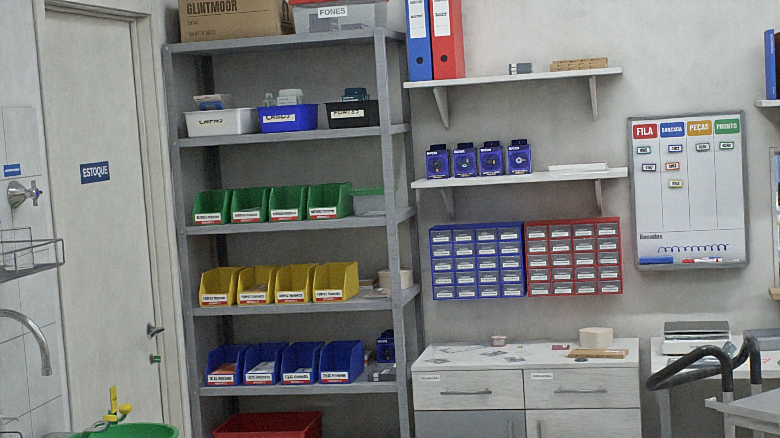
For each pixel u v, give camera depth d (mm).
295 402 4615
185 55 4420
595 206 4316
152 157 4154
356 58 4434
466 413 4072
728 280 4251
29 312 3214
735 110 4174
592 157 4301
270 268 4396
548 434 4024
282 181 4537
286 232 4554
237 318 4627
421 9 4110
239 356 4293
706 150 4209
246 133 4254
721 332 4064
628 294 4324
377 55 4010
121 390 3917
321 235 4528
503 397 4042
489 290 4418
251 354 4339
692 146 4217
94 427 3208
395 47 4401
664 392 3825
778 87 4038
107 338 3834
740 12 4154
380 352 4410
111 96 3945
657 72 4228
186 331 4243
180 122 4341
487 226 4263
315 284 4196
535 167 4344
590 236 4184
